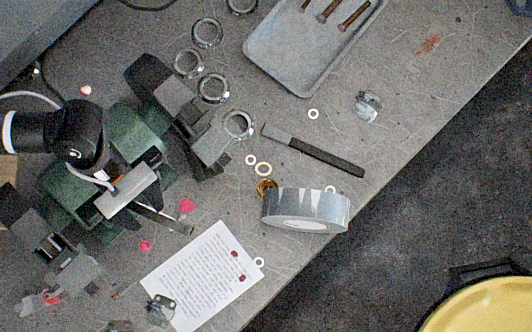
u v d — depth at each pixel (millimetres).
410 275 2904
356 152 2047
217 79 2070
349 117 2061
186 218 2019
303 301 2887
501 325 2308
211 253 2006
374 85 2074
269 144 2049
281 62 2081
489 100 3005
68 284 1853
